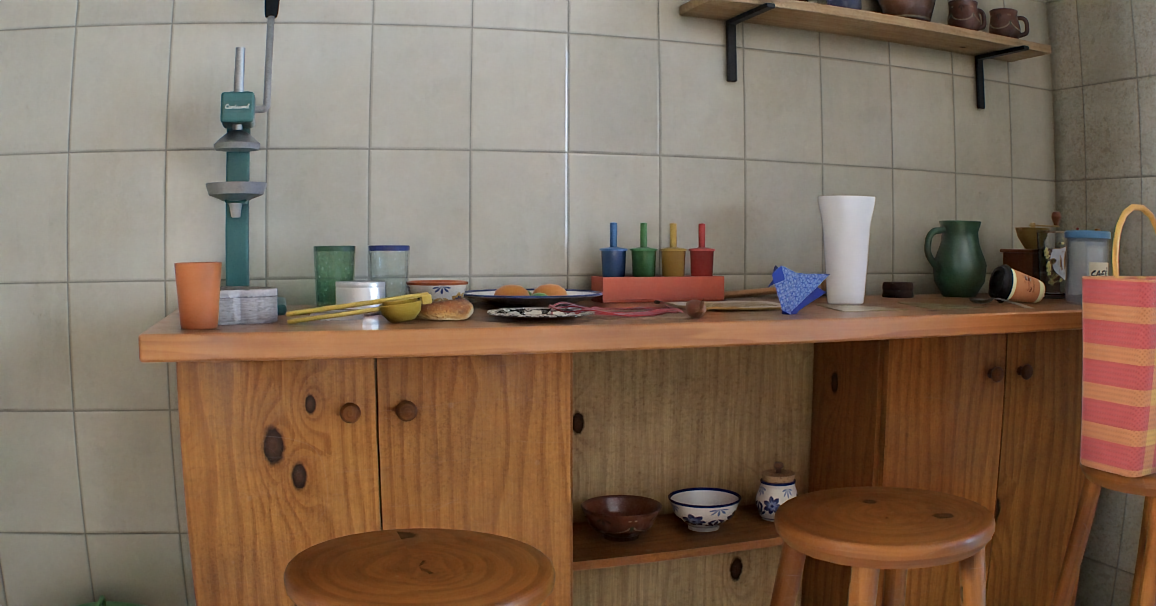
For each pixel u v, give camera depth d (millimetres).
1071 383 2050
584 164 1964
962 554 1188
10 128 1603
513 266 1931
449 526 1617
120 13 1658
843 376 2014
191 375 1472
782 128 2100
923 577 1942
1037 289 1870
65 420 1668
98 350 1685
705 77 2037
